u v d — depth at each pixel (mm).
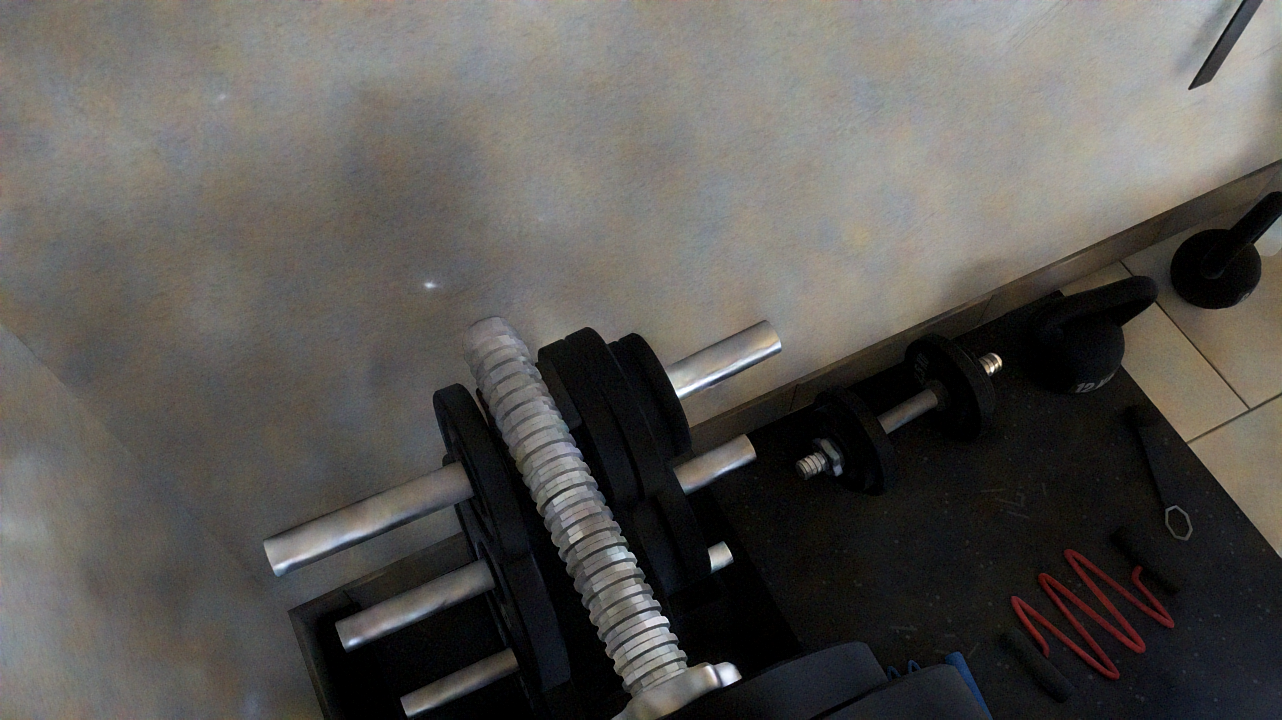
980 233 1434
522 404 497
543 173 909
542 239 985
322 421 1061
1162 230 1739
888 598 1478
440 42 742
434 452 1222
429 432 1179
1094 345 1529
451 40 745
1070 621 1456
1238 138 1590
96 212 723
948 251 1433
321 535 700
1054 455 1583
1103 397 1630
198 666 878
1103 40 1167
